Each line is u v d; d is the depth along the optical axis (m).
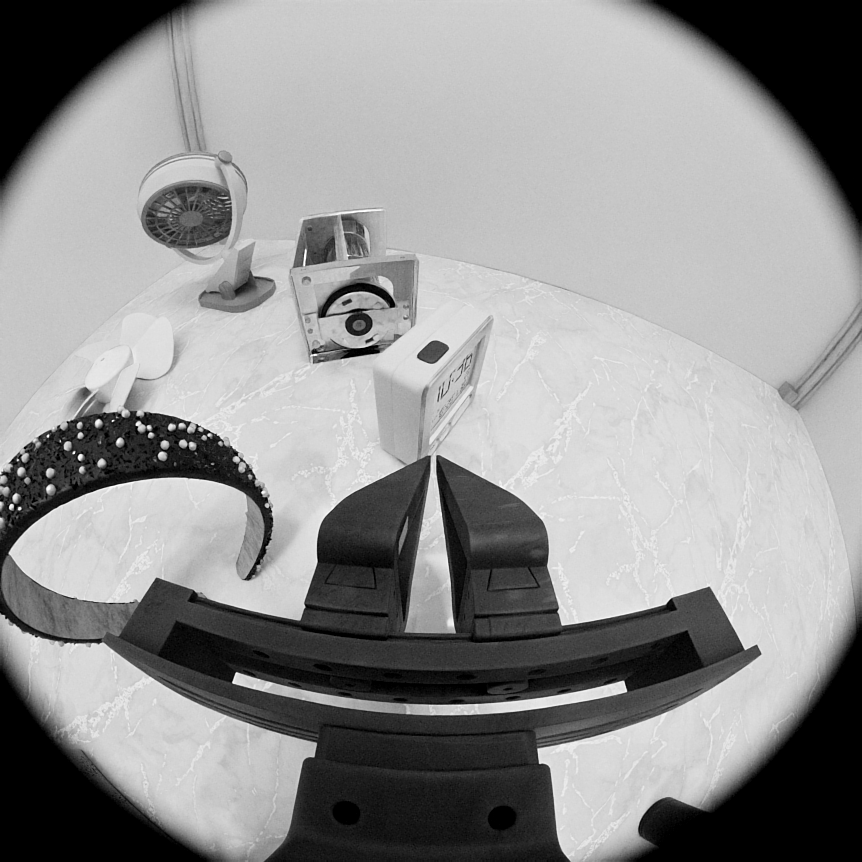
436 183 0.361
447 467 0.122
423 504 0.125
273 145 0.356
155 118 0.250
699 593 0.052
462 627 0.078
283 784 0.092
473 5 0.144
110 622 0.093
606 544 0.193
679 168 0.217
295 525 0.195
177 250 0.319
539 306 0.378
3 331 0.177
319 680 0.062
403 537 0.077
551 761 0.106
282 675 0.062
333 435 0.241
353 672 0.051
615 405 0.277
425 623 0.163
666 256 0.311
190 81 0.241
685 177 0.221
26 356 0.228
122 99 0.173
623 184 0.269
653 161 0.228
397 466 0.227
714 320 0.334
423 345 0.172
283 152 0.365
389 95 0.270
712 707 0.105
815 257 0.169
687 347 0.364
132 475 0.065
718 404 0.293
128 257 0.357
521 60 0.192
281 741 0.110
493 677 0.050
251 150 0.366
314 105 0.294
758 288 0.260
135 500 0.190
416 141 0.318
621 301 0.393
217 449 0.102
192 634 0.054
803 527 0.183
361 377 0.281
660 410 0.277
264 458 0.225
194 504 0.196
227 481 0.098
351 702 0.131
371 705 0.131
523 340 0.328
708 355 0.361
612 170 0.262
